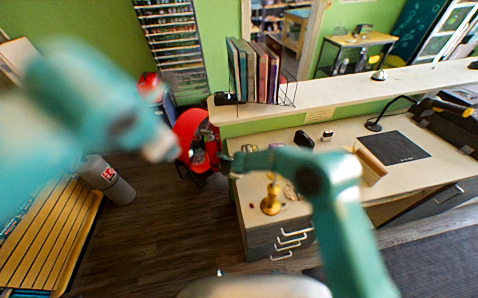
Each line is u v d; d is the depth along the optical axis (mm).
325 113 1096
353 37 2410
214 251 1419
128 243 1493
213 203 1719
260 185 824
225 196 1767
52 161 124
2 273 938
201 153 1838
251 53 677
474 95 905
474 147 864
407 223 1500
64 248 1293
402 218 1236
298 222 781
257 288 478
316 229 296
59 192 1331
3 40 1873
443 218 1515
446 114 953
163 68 2375
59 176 141
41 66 119
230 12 2108
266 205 731
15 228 1027
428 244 1377
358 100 940
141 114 165
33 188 127
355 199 281
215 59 2462
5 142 108
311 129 1095
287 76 3713
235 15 2140
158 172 2029
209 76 2619
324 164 261
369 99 953
